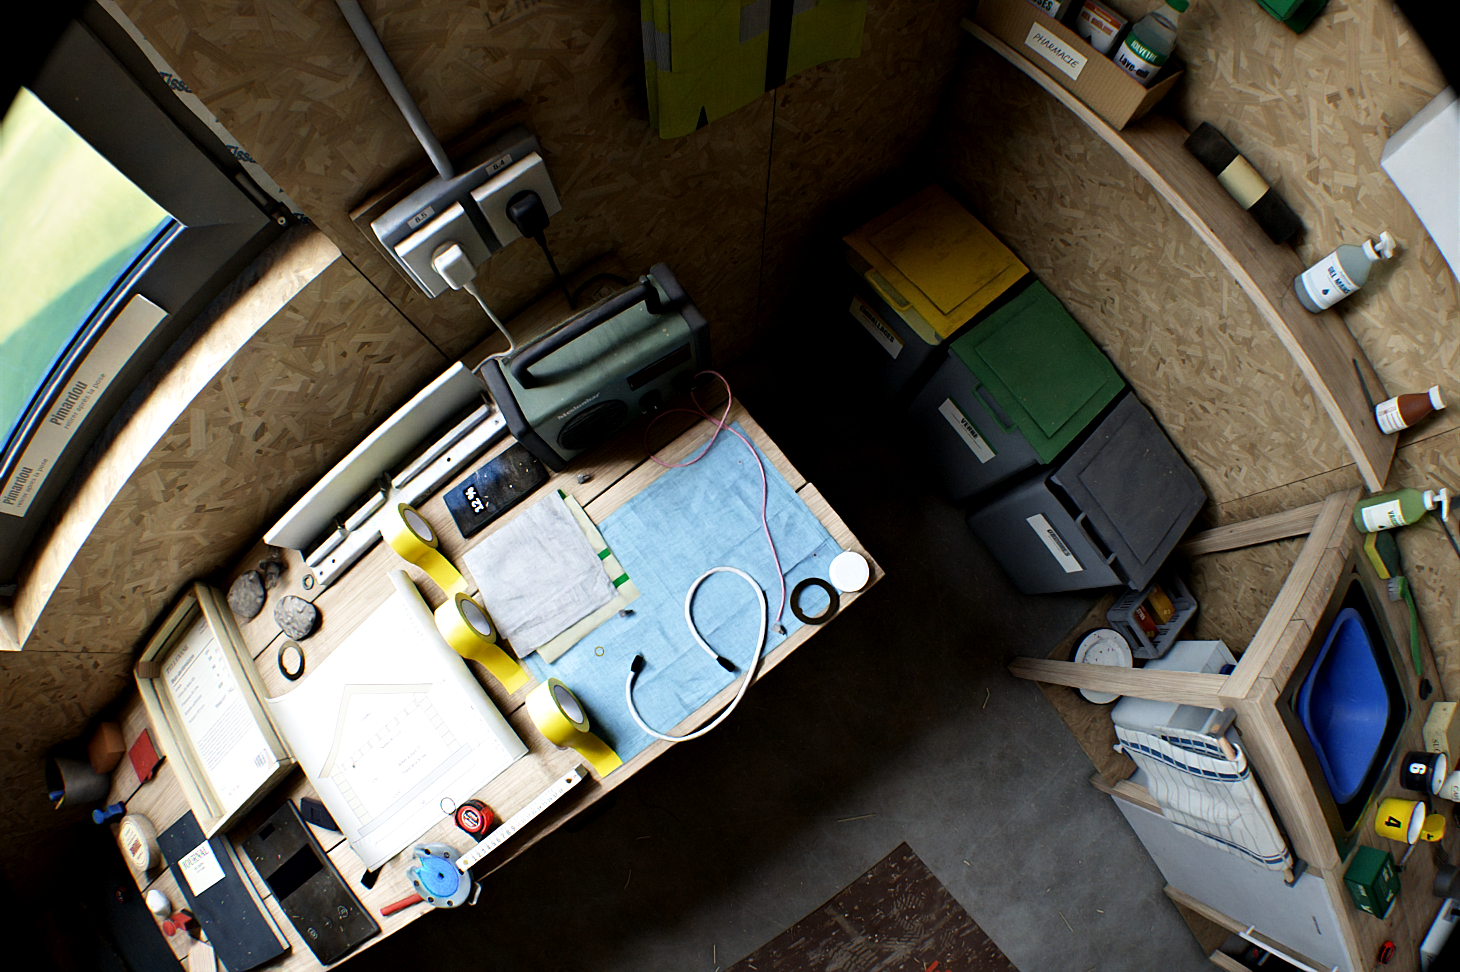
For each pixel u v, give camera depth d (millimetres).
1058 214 958
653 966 1222
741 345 1489
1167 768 783
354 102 351
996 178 1029
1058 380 1018
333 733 645
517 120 480
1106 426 1006
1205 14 431
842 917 1257
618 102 562
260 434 570
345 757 639
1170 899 1232
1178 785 770
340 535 670
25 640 375
